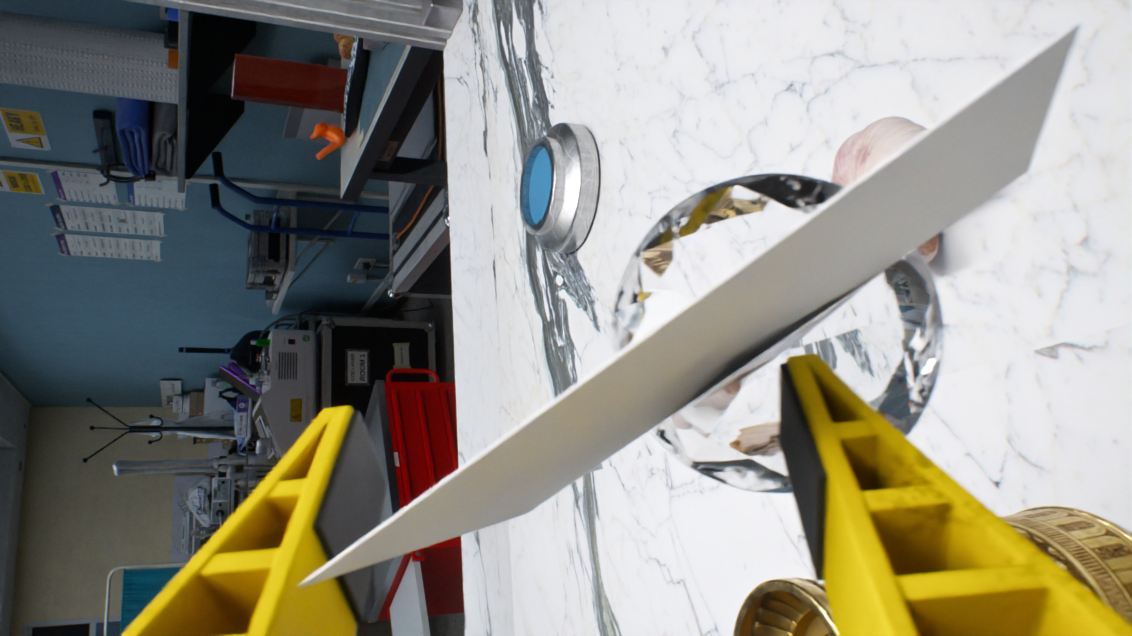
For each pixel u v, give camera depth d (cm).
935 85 33.8
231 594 9.8
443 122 198.4
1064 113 28.6
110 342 571.3
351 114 157.9
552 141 62.9
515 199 77.5
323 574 9.4
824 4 40.1
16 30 204.5
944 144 7.7
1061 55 7.2
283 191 345.7
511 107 79.7
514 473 10.4
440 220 196.2
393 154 167.4
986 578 8.0
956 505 8.9
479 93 89.0
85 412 797.5
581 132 62.6
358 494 11.5
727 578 45.1
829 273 10.2
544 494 13.5
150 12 229.9
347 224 389.5
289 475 11.0
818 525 10.1
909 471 9.5
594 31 63.6
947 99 33.2
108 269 429.2
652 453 52.9
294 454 11.2
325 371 403.8
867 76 37.3
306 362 406.9
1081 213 27.9
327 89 167.8
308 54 254.3
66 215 359.6
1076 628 7.7
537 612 68.4
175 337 568.6
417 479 205.4
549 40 71.7
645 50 56.1
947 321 32.7
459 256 92.8
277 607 9.0
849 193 7.4
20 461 746.0
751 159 44.9
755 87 44.8
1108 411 26.8
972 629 8.2
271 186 340.2
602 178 61.2
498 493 11.0
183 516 773.1
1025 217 29.8
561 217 62.2
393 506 198.2
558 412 8.7
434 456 211.3
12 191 333.0
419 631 185.5
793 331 12.7
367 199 363.0
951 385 32.4
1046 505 28.6
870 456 10.1
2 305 476.9
